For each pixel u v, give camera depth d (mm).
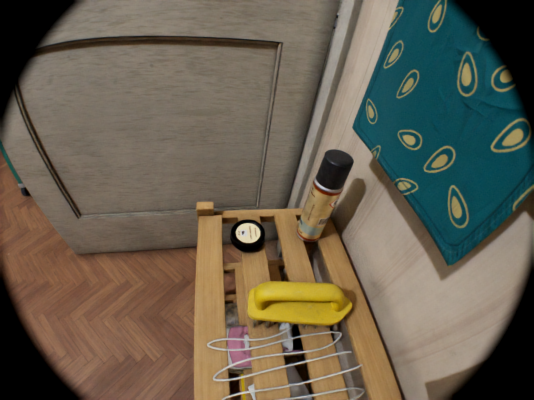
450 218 184
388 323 379
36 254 909
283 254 459
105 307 819
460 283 252
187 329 813
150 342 764
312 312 347
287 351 484
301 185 753
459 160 174
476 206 161
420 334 308
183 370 719
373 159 419
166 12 438
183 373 713
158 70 527
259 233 456
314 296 319
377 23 377
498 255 208
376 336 365
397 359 350
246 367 492
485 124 150
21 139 547
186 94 582
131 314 818
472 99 158
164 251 1018
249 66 561
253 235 451
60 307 784
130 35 453
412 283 330
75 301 812
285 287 322
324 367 327
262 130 697
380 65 261
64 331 730
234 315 761
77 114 555
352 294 414
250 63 557
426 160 207
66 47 441
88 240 889
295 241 481
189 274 960
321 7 481
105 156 659
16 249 902
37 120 536
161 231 929
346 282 430
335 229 516
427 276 303
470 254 242
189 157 719
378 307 407
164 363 725
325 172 366
